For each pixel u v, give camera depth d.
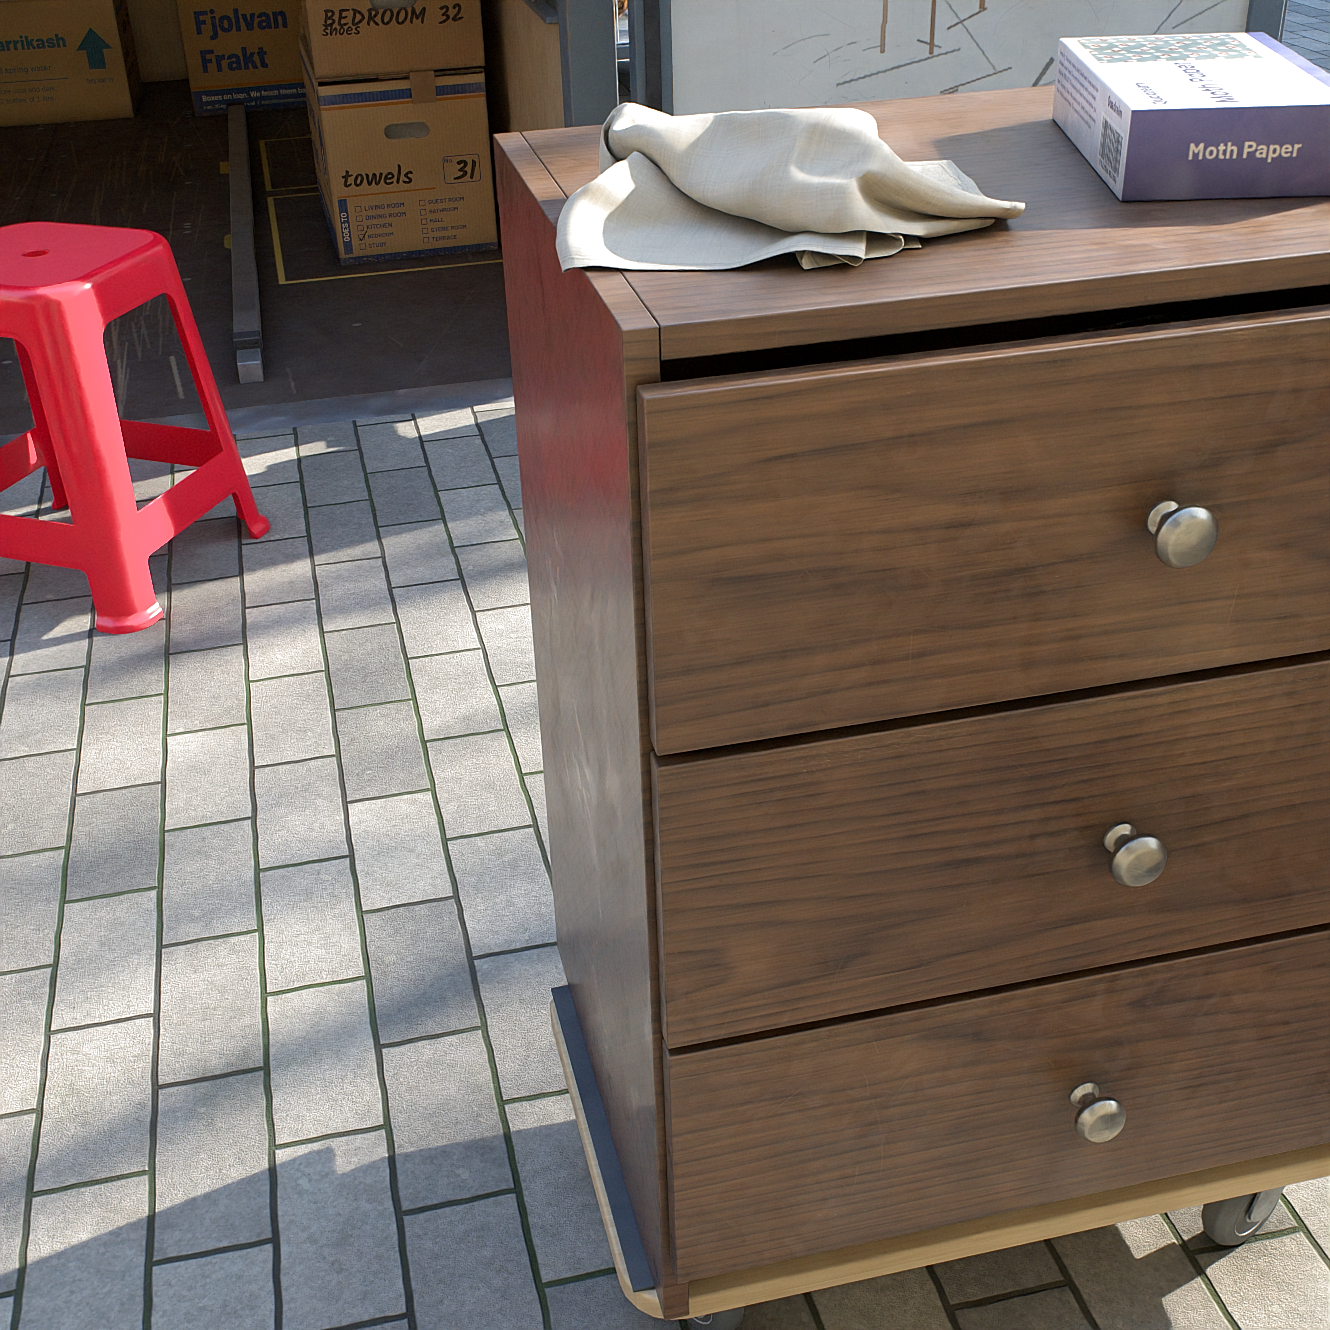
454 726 2.006
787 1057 1.007
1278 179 0.917
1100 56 1.018
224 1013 1.587
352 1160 1.425
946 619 0.873
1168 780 0.966
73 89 4.806
